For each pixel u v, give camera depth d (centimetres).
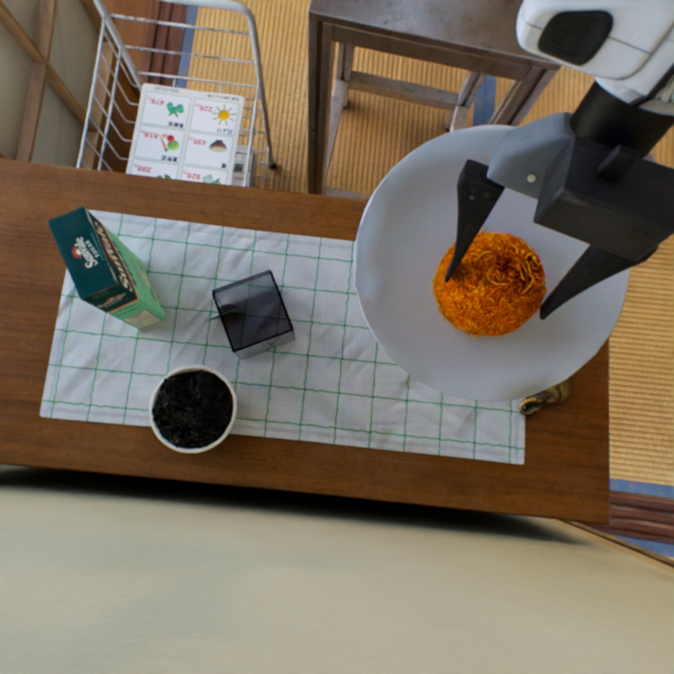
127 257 59.7
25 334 66.9
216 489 79.5
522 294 44.4
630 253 30.8
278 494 80.7
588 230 30.3
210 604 32.0
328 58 86.6
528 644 31.4
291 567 41.7
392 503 84.0
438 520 72.2
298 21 164.8
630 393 147.6
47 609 29.4
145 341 67.2
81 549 41.0
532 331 50.0
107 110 120.0
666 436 145.8
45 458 64.3
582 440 66.9
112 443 64.9
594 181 29.1
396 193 48.7
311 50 85.6
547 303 44.9
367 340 68.2
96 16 113.7
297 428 65.9
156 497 67.4
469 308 45.5
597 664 30.4
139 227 69.8
